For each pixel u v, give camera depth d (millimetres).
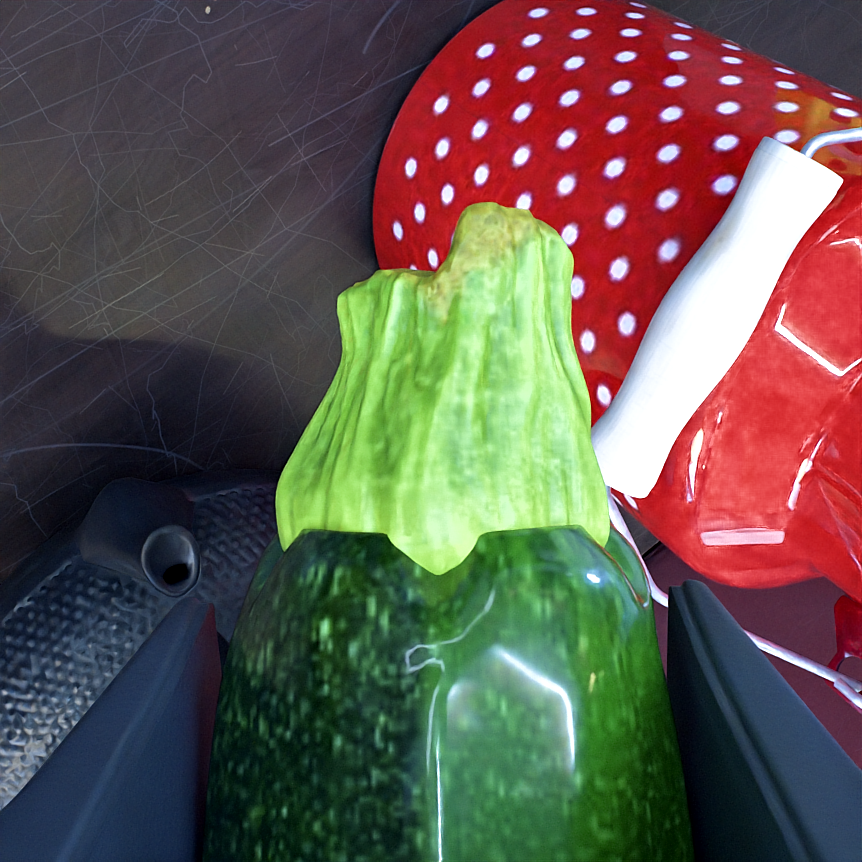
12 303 328
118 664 318
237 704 89
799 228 246
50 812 74
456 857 78
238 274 363
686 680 94
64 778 78
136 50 310
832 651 865
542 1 352
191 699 93
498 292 90
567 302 94
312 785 82
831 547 276
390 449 88
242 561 332
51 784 77
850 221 262
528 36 341
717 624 92
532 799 80
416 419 87
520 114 325
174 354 365
